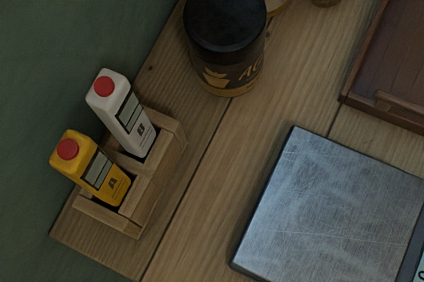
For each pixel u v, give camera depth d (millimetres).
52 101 450
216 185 552
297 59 590
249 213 540
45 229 546
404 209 491
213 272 525
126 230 478
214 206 546
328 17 603
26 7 363
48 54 413
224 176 555
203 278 524
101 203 514
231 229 537
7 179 433
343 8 605
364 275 476
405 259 485
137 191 480
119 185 459
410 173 539
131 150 481
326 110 568
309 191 504
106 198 447
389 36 581
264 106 575
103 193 431
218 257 529
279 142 561
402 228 486
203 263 529
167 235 540
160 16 600
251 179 551
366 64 573
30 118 428
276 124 568
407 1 593
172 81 594
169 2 608
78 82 480
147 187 484
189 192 552
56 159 360
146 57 612
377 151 549
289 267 484
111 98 372
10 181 439
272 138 563
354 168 507
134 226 498
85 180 380
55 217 557
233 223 539
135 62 587
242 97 581
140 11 543
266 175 551
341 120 563
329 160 512
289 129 537
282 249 489
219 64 498
